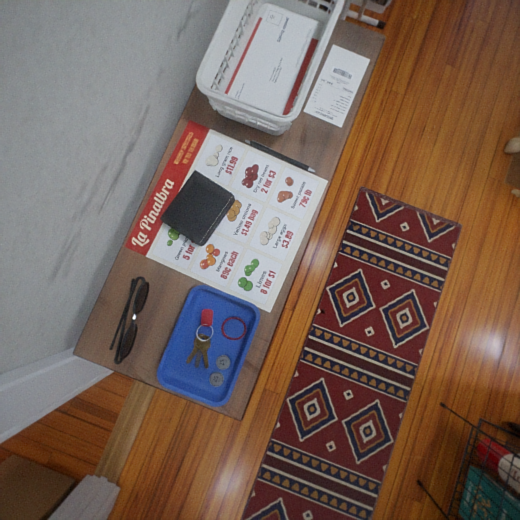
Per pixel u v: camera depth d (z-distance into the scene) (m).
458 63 1.318
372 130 1.269
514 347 1.177
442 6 1.350
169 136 0.465
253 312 0.390
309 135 0.431
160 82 0.385
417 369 1.151
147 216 0.410
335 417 1.122
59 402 0.412
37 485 1.001
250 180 0.419
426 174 1.253
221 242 0.407
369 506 1.089
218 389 0.382
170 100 0.427
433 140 1.272
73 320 0.399
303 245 0.411
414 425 1.132
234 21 0.391
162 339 0.391
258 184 0.419
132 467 1.087
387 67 1.306
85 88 0.272
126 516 1.068
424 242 1.212
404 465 1.114
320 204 0.419
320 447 1.108
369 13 1.335
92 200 0.342
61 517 0.891
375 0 1.282
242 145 0.424
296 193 0.419
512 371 1.166
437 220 1.224
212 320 0.390
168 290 0.399
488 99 1.301
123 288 0.398
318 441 1.110
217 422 1.114
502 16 1.352
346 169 1.245
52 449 1.087
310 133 0.431
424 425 1.133
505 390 1.157
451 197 1.244
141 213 0.410
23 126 0.229
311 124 0.433
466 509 0.917
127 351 0.374
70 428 1.097
